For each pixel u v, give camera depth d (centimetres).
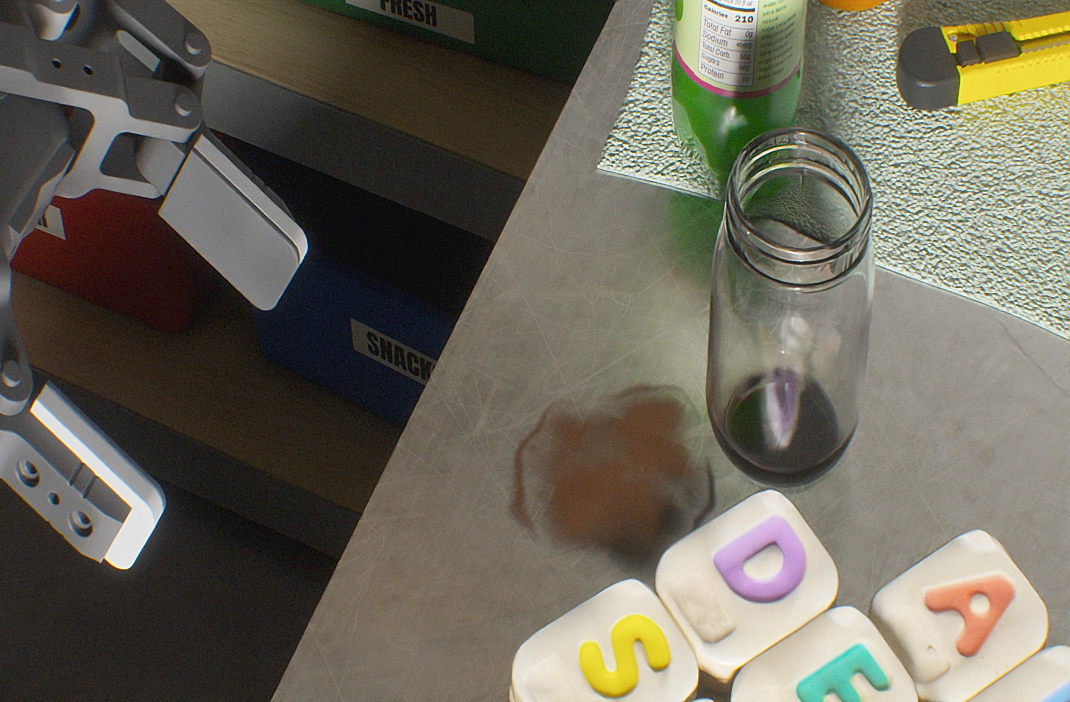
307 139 204.3
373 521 126.8
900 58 142.5
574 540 126.3
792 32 133.3
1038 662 121.1
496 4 206.9
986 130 142.1
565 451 129.3
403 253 246.3
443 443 129.6
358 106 200.9
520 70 203.3
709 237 137.5
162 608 237.5
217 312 242.5
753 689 119.2
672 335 133.7
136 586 238.8
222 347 240.1
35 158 64.6
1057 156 141.0
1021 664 121.2
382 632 123.2
